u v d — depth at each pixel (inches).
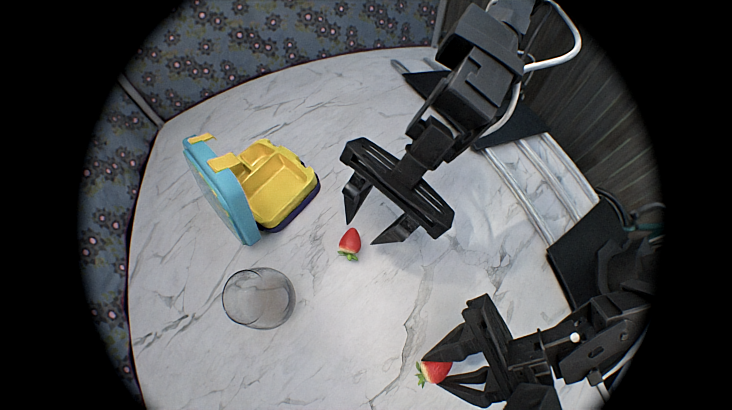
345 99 19.79
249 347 10.31
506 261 12.73
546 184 15.72
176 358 9.35
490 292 11.89
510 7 4.53
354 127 17.78
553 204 14.81
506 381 5.72
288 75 22.85
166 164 16.67
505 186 15.38
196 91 20.22
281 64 23.11
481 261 12.76
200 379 9.02
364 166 8.48
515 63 4.49
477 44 4.35
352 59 24.57
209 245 12.97
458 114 5.70
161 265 12.10
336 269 12.54
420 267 12.63
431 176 15.53
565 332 4.65
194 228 13.51
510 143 17.71
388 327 11.14
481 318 6.20
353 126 17.84
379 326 11.17
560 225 13.94
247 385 9.29
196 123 19.40
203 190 11.19
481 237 13.47
